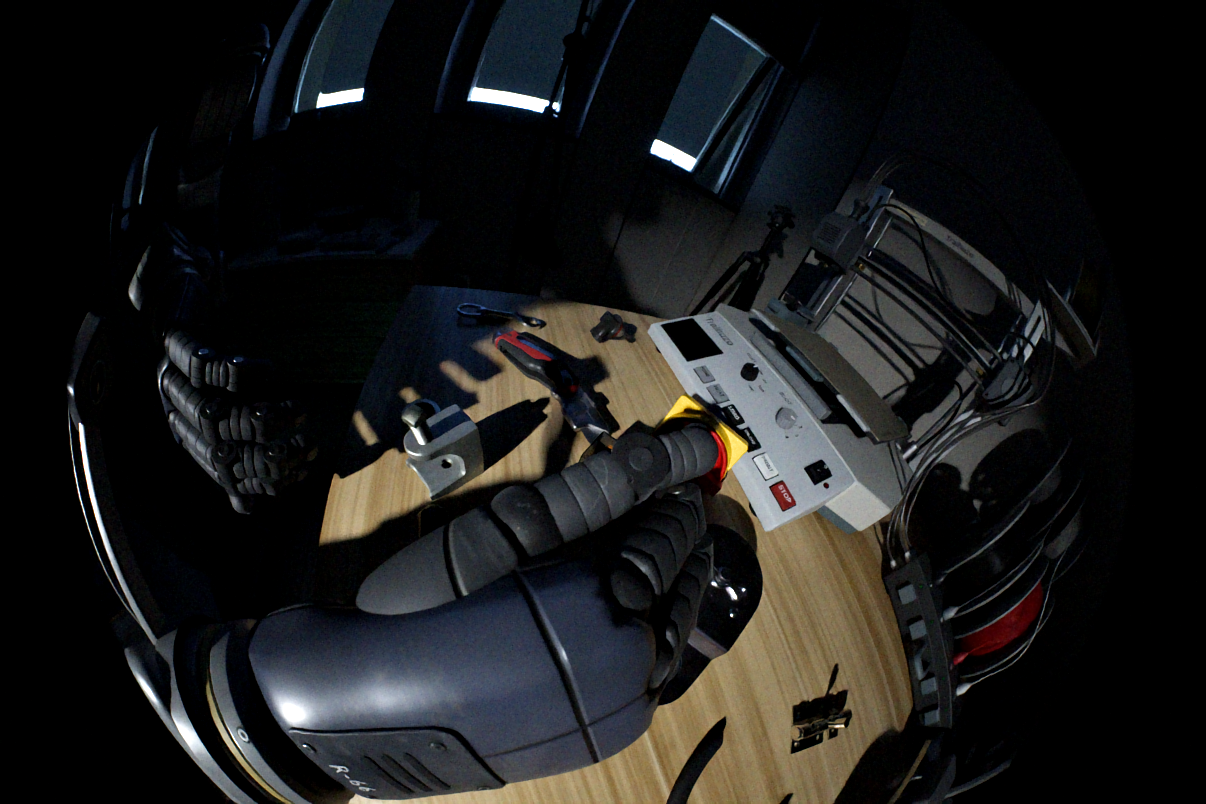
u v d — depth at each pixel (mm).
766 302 1234
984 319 251
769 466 230
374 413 182
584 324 369
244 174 353
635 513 135
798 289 708
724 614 140
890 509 203
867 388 359
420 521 132
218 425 57
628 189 1145
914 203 335
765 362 316
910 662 140
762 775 83
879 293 488
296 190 507
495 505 64
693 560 85
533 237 1029
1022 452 177
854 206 303
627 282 1547
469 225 1086
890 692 123
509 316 315
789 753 93
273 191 388
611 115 858
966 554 165
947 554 206
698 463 82
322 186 665
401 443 176
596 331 342
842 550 240
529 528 61
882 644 164
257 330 543
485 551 53
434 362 237
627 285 1562
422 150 764
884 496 214
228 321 451
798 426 257
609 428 234
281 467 89
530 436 219
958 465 328
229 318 448
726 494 244
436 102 640
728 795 73
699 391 296
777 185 1056
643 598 52
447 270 1210
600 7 492
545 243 1066
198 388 50
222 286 170
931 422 394
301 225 603
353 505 136
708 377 302
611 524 191
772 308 434
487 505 171
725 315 388
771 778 80
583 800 69
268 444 85
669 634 59
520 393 247
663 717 111
